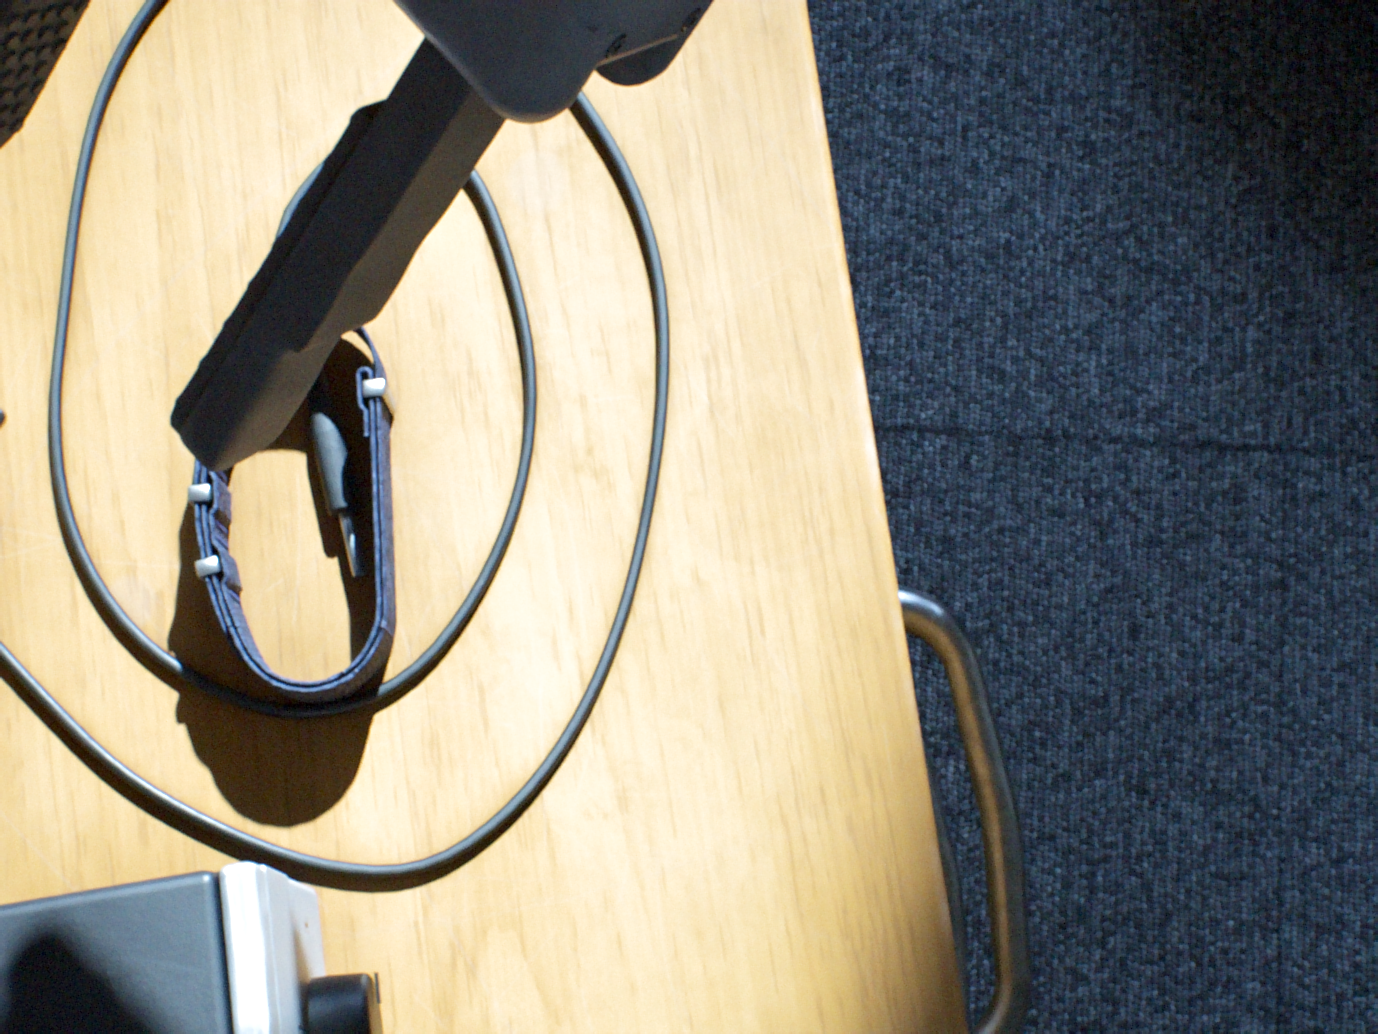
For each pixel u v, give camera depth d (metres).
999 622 1.453
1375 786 1.436
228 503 0.645
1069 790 1.437
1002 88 1.503
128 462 0.654
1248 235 1.487
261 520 0.651
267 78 0.670
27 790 0.641
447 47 0.396
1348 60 1.503
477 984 0.632
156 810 0.640
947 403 1.474
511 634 0.646
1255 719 1.442
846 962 0.632
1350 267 1.483
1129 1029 1.416
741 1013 0.630
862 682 0.643
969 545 1.460
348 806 0.640
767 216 0.663
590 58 0.392
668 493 0.651
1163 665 1.448
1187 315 1.480
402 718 0.643
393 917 0.635
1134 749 1.441
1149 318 1.480
